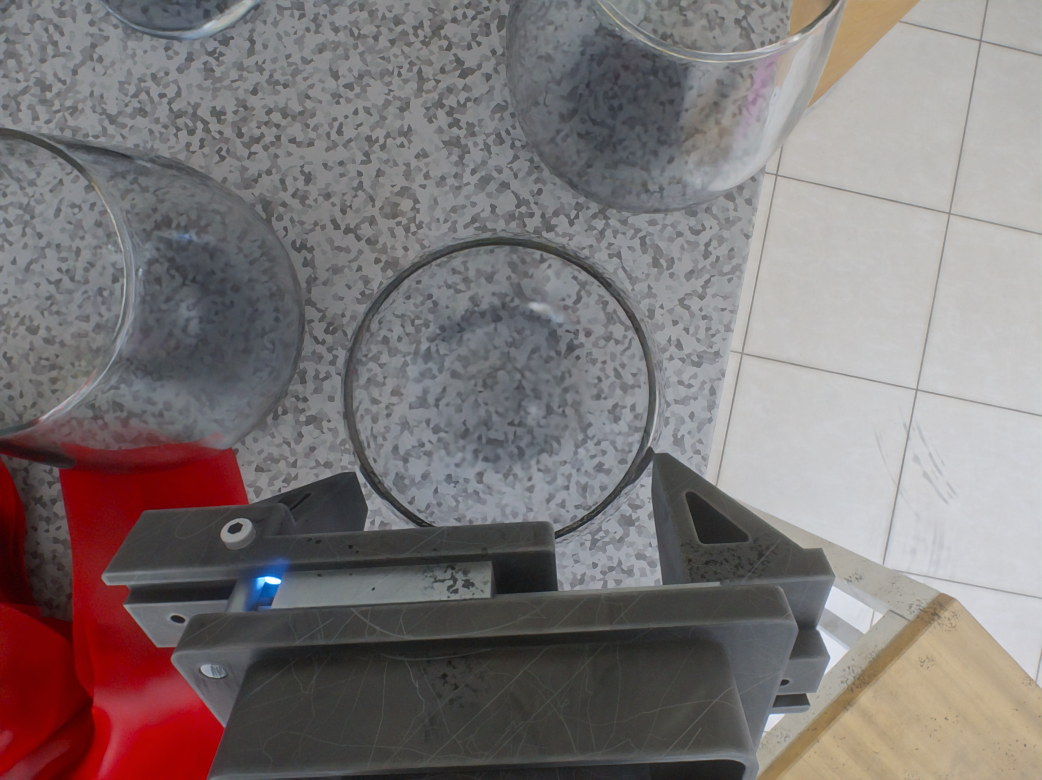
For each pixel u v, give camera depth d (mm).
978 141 1176
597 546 236
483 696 95
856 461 1164
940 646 422
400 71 235
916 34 1174
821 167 1166
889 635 444
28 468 230
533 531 116
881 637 449
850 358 1165
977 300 1174
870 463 1165
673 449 238
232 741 93
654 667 97
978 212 1175
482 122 236
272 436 233
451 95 236
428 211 235
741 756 87
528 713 93
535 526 117
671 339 238
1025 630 1172
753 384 1159
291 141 234
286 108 234
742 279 239
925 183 1172
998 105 1178
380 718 94
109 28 232
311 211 234
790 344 1162
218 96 233
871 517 1164
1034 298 1177
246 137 233
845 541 1162
